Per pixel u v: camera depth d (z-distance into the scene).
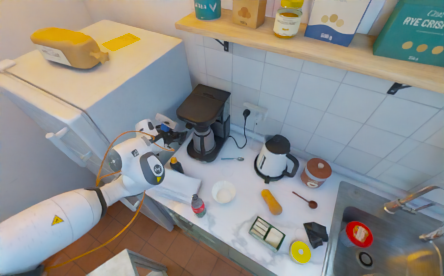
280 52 0.564
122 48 0.875
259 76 0.895
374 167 0.932
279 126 1.054
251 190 1.007
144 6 0.946
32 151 1.205
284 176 1.052
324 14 0.524
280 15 0.539
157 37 0.935
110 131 0.747
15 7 0.921
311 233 0.857
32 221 0.365
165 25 0.964
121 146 0.587
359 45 0.550
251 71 0.897
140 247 1.657
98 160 0.820
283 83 0.859
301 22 0.662
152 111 0.911
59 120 0.626
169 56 0.874
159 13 0.931
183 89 1.063
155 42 0.904
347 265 0.933
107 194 0.593
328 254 0.820
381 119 0.757
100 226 1.770
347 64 0.500
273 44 0.564
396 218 0.905
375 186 0.991
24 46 0.998
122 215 1.827
